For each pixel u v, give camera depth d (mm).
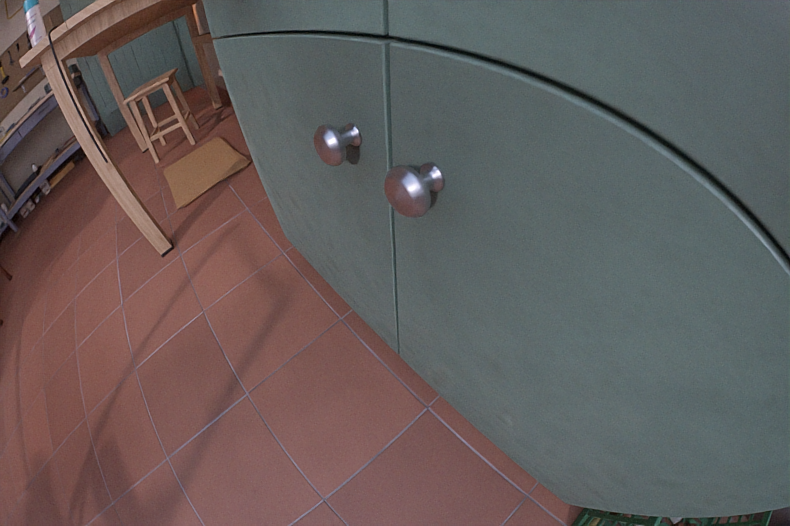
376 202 253
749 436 68
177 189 1028
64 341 602
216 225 902
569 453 257
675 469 132
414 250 255
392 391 604
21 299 685
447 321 292
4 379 411
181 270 790
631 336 126
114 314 686
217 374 608
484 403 360
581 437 220
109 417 495
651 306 107
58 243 918
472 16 89
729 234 61
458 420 566
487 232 172
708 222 67
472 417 446
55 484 296
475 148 139
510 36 85
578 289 141
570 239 128
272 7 167
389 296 381
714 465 96
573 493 320
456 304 257
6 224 1019
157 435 499
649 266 99
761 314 57
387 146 192
